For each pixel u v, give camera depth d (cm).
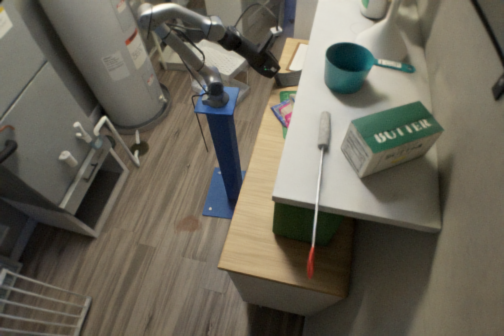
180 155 219.2
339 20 61.2
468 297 29.7
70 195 151.2
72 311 168.5
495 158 29.4
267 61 109.0
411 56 55.5
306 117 48.1
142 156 219.6
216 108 121.0
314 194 41.6
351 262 88.0
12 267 173.9
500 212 27.2
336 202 40.9
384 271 58.5
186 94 248.5
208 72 108.3
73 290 174.4
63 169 146.7
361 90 50.9
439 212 39.9
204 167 213.9
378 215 39.9
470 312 28.6
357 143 39.8
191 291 173.9
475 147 33.8
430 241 41.6
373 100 49.7
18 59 104.6
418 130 38.6
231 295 172.5
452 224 36.4
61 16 140.5
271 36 99.9
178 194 204.1
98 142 167.1
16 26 97.7
